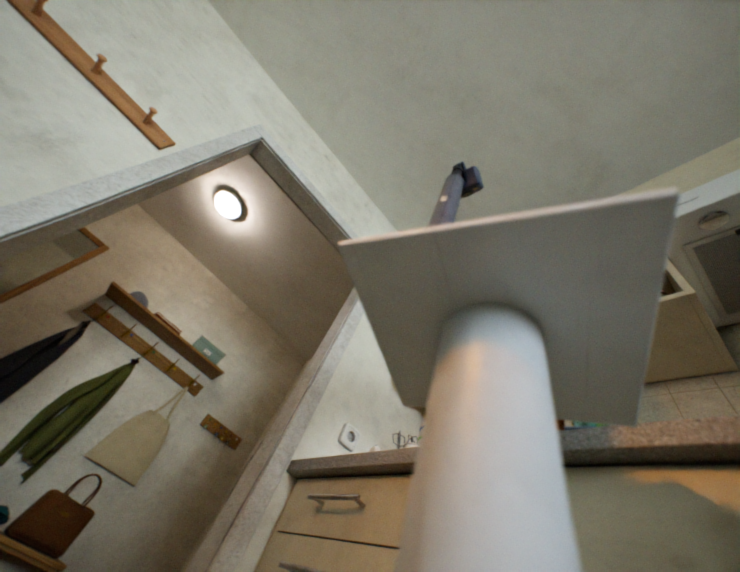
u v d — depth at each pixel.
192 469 2.416
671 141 1.488
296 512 0.895
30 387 2.018
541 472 0.237
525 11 1.390
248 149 1.579
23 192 0.843
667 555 0.393
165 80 1.327
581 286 0.337
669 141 1.490
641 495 0.445
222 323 3.052
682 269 0.988
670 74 1.367
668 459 0.449
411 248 0.378
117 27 1.269
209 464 2.506
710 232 0.910
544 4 1.361
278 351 3.360
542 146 1.656
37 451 1.879
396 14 1.534
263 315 3.321
